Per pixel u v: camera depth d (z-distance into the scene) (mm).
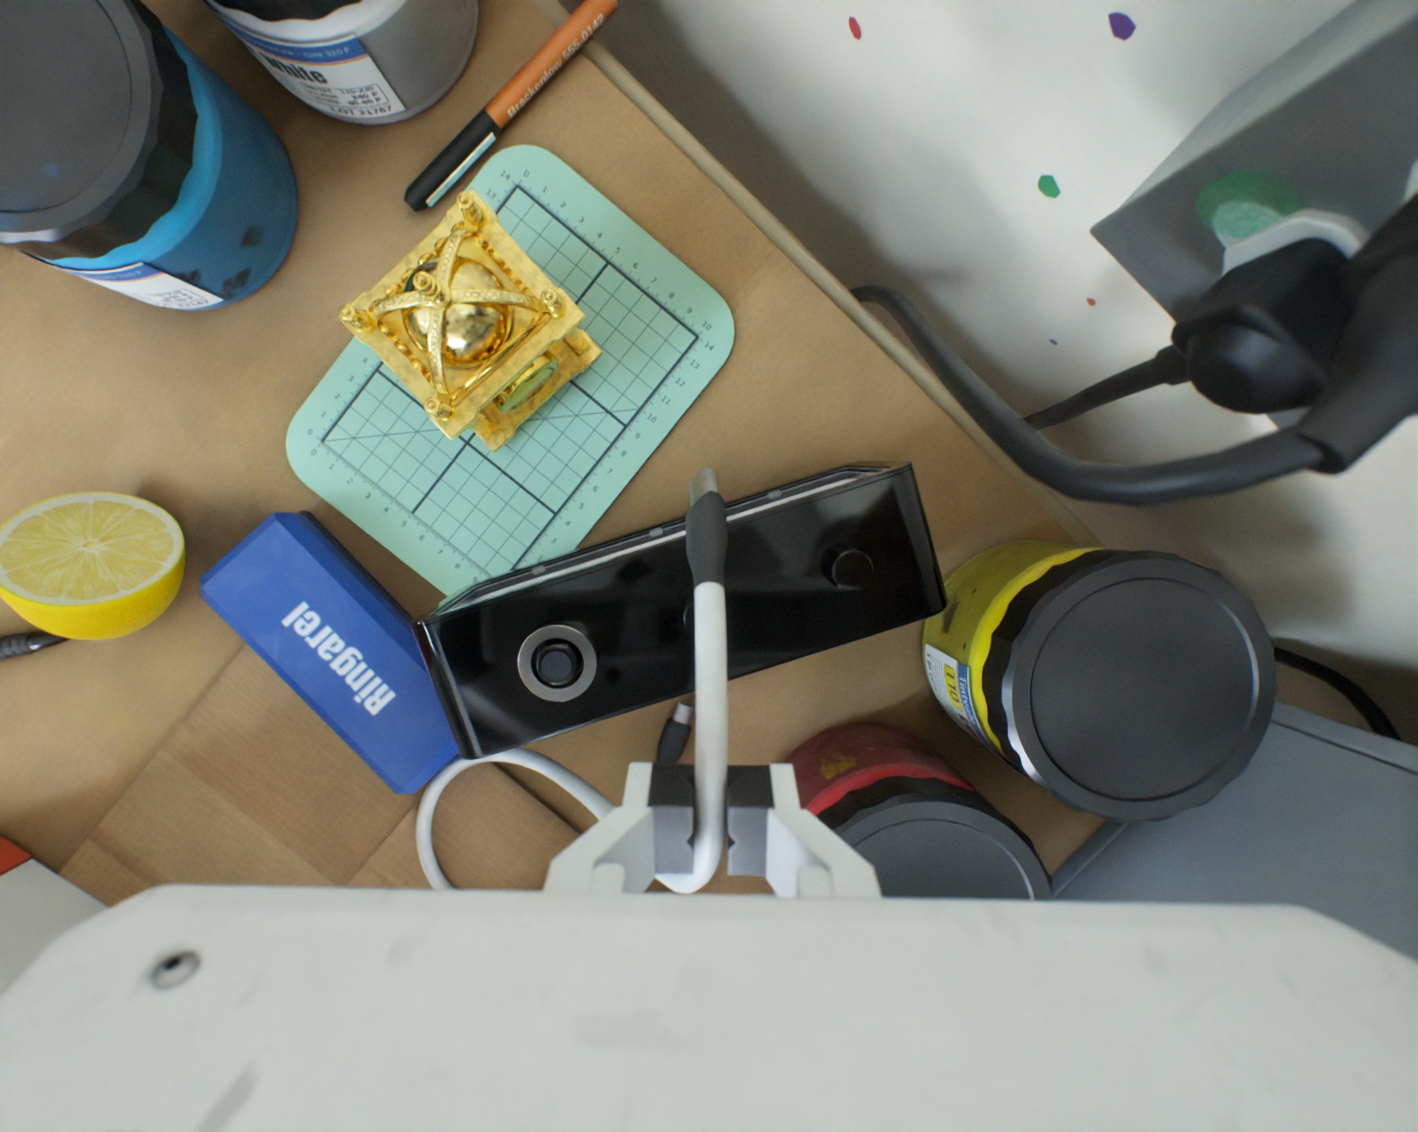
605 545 309
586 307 315
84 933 109
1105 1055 89
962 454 325
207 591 293
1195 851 293
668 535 309
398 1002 97
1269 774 292
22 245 234
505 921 109
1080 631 244
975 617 280
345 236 314
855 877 127
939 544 328
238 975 102
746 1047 91
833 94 289
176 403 320
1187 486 115
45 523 289
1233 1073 87
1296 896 250
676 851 151
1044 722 247
